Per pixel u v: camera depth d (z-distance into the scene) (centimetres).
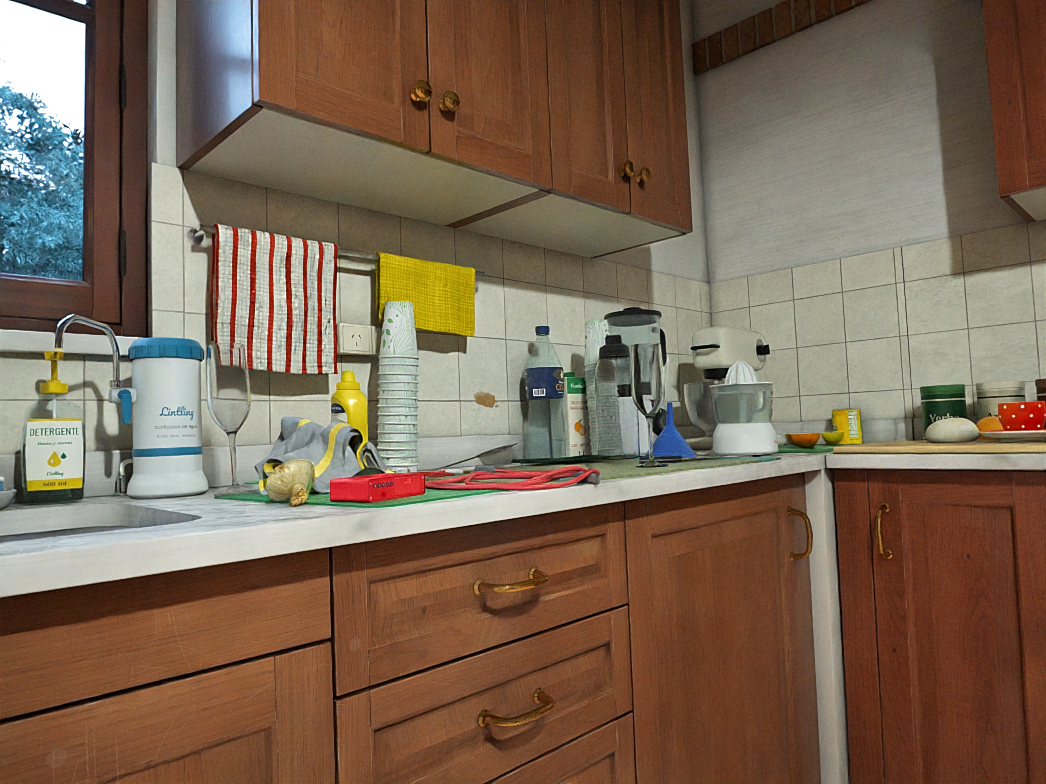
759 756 132.9
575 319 191.4
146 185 122.7
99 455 108.7
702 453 169.2
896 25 200.0
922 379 193.7
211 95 110.3
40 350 103.4
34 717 55.1
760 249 229.2
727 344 196.1
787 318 221.5
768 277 226.2
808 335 216.7
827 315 212.6
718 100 240.7
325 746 72.1
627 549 108.9
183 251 120.8
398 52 115.9
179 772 62.8
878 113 203.4
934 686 139.6
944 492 138.8
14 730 54.1
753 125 231.4
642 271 214.6
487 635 88.2
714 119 241.7
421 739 80.4
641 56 166.2
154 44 121.7
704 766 119.9
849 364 207.8
